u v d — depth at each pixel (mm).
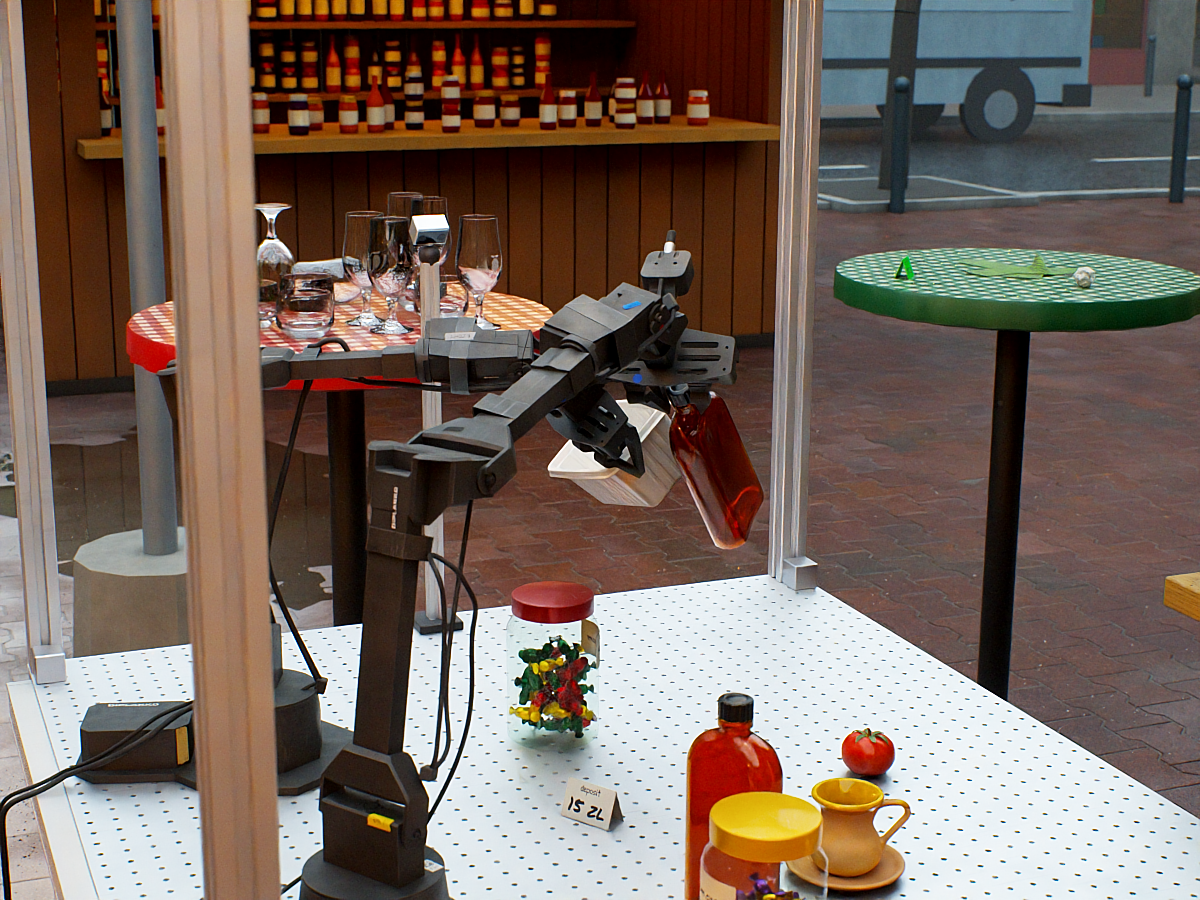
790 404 2617
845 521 5769
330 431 3175
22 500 2254
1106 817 1925
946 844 1864
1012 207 13970
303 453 6568
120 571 4249
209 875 1110
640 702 2229
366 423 7012
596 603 2584
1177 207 14048
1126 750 4052
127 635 4243
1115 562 5371
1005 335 3675
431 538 1580
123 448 6619
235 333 1029
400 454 1595
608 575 5228
